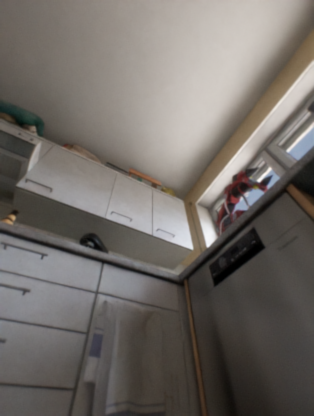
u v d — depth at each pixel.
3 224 0.794
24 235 0.806
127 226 1.559
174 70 1.884
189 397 0.709
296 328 0.514
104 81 1.923
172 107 2.079
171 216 1.951
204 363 0.728
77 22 1.663
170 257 1.807
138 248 1.721
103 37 1.726
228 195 1.122
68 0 1.583
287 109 1.797
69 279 0.790
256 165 2.032
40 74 1.876
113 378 0.579
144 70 1.878
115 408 0.530
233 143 2.177
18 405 0.510
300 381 0.468
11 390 0.521
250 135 1.960
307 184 0.687
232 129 2.233
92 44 1.752
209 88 1.982
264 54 1.827
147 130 2.216
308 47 1.693
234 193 1.080
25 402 0.519
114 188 1.815
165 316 0.881
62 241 0.868
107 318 0.722
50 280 0.754
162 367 0.690
